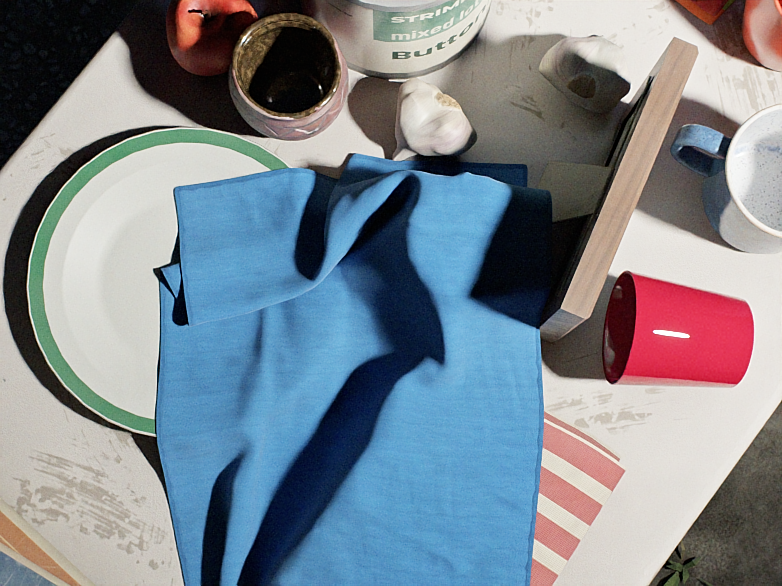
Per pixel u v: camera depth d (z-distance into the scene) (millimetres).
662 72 849
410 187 926
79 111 1009
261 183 981
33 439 973
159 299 982
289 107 1002
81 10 1792
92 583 955
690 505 969
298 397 961
